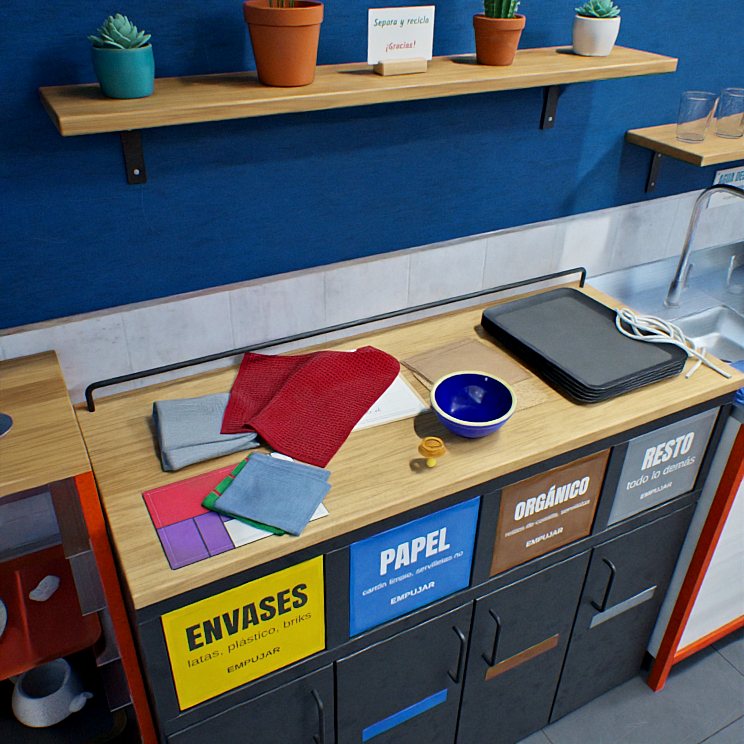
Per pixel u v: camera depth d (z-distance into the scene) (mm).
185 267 1319
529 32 1418
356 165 1382
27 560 1414
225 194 1287
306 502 1122
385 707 1449
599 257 1832
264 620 1151
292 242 1398
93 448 1235
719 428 1540
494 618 1440
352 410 1330
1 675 1208
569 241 1753
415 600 1324
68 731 1401
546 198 1650
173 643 1079
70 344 1288
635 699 1956
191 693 1154
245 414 1294
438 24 1320
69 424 1094
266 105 1041
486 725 1708
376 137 1373
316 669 1280
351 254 1475
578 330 1540
